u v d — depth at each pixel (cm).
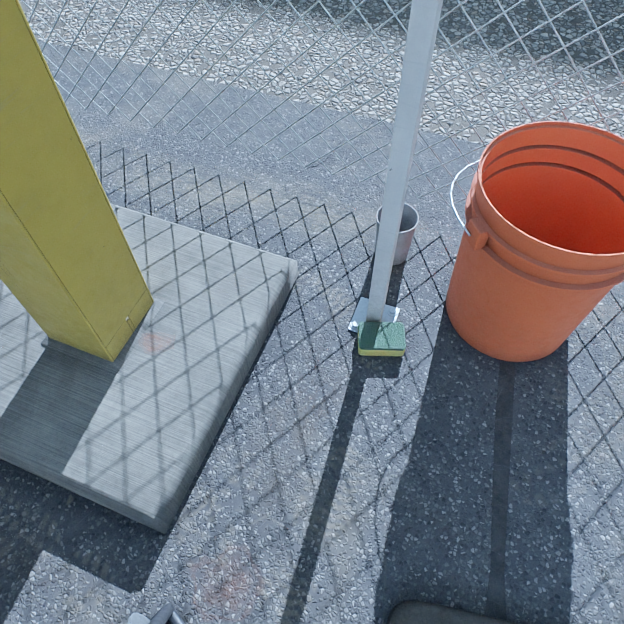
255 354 108.5
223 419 101.7
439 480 95.0
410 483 94.8
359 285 119.1
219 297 109.5
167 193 136.5
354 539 89.9
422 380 105.9
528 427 100.1
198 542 90.1
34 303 90.9
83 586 86.8
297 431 100.6
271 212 132.1
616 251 96.5
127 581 87.0
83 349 101.0
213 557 88.8
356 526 91.0
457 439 99.1
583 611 83.3
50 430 94.3
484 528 90.4
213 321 106.3
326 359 109.0
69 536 91.1
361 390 105.0
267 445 99.2
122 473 89.8
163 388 98.4
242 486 95.1
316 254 124.4
